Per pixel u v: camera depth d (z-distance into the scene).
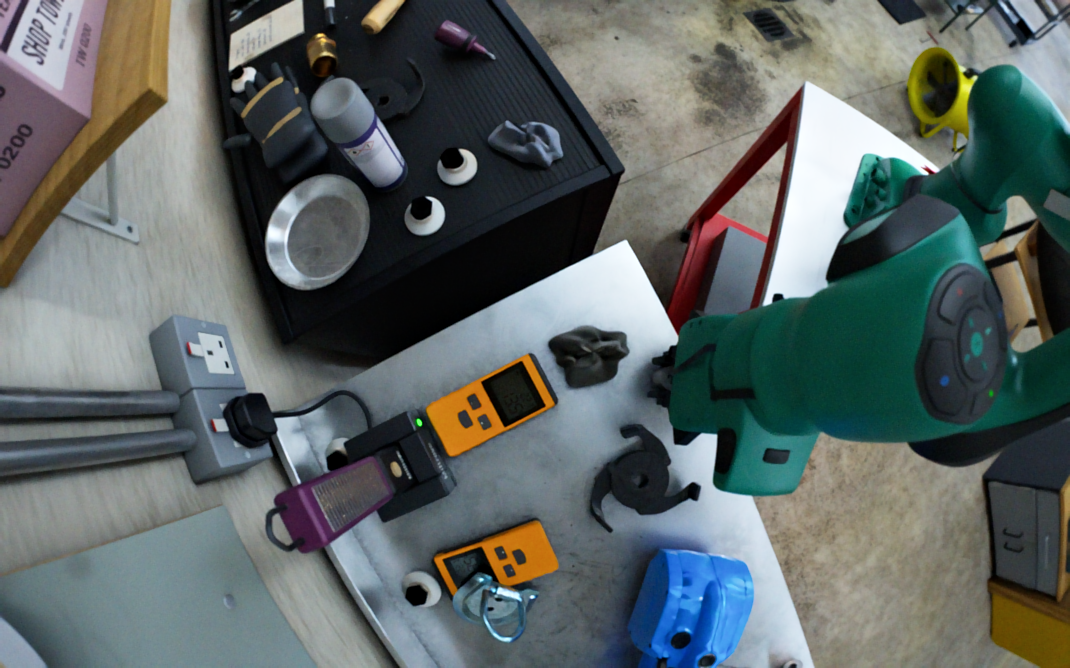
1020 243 0.885
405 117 0.531
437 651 0.469
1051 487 0.860
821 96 0.584
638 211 1.405
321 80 0.543
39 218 0.144
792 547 1.293
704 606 0.367
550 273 0.889
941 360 0.129
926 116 1.328
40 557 0.121
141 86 0.142
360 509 0.305
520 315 0.508
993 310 0.126
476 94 0.535
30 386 0.161
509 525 0.485
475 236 0.507
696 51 1.471
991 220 0.318
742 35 1.483
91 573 0.138
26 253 0.151
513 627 0.472
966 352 0.127
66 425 0.186
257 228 0.512
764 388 0.237
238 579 0.261
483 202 0.520
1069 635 0.595
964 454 0.188
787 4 1.510
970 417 0.129
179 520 0.235
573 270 0.512
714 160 1.422
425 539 0.484
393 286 0.532
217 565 0.248
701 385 0.343
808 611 1.264
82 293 0.238
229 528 0.284
